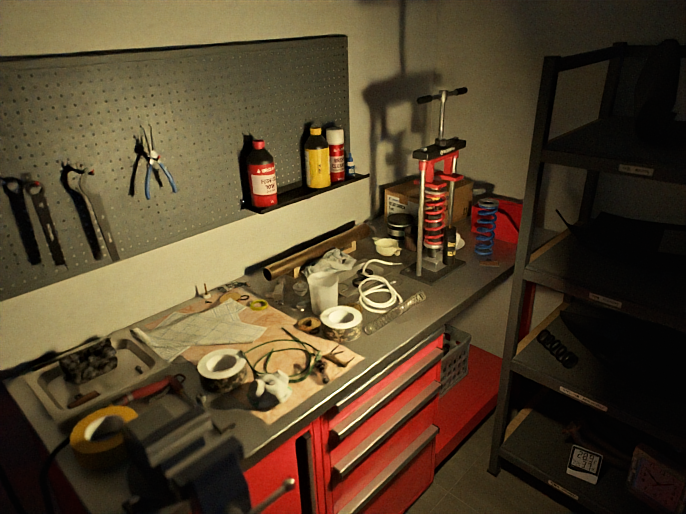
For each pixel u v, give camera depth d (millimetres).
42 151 1247
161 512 974
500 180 2267
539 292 2320
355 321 1454
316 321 1528
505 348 1840
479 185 2351
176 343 1442
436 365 1762
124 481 1042
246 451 1099
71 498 1264
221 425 1171
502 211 2145
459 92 1608
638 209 1913
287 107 1745
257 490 1241
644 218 1910
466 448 2234
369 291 1688
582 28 1843
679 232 1686
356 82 1981
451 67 2251
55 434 1167
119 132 1364
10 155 1202
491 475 2104
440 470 2133
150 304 1605
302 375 1319
